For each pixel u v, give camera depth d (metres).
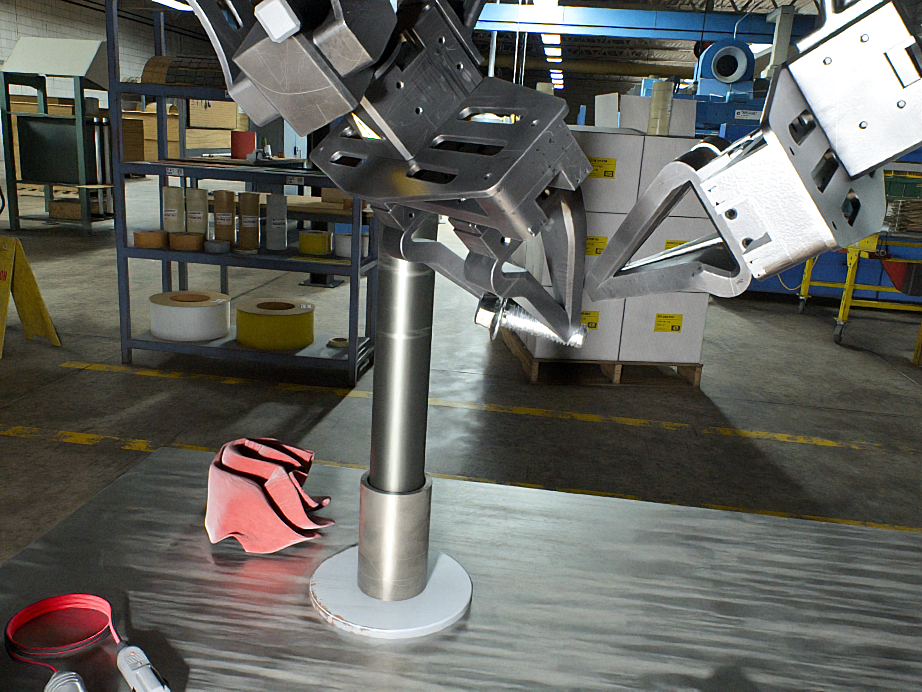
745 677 0.646
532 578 0.772
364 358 4.246
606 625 0.704
